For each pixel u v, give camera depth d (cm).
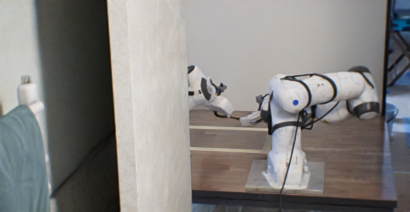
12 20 148.9
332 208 284.6
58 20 170.8
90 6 190.0
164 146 190.6
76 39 181.7
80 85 185.3
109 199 207.4
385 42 361.1
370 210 282.2
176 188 212.2
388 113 539.0
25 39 154.8
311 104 286.6
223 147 335.4
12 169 122.6
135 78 153.3
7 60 147.4
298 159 289.9
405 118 598.8
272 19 369.5
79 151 186.3
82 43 185.6
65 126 177.0
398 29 676.1
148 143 168.3
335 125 360.6
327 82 286.4
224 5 371.7
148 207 169.0
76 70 182.4
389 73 732.5
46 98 165.9
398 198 456.5
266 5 368.0
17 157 125.5
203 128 361.0
